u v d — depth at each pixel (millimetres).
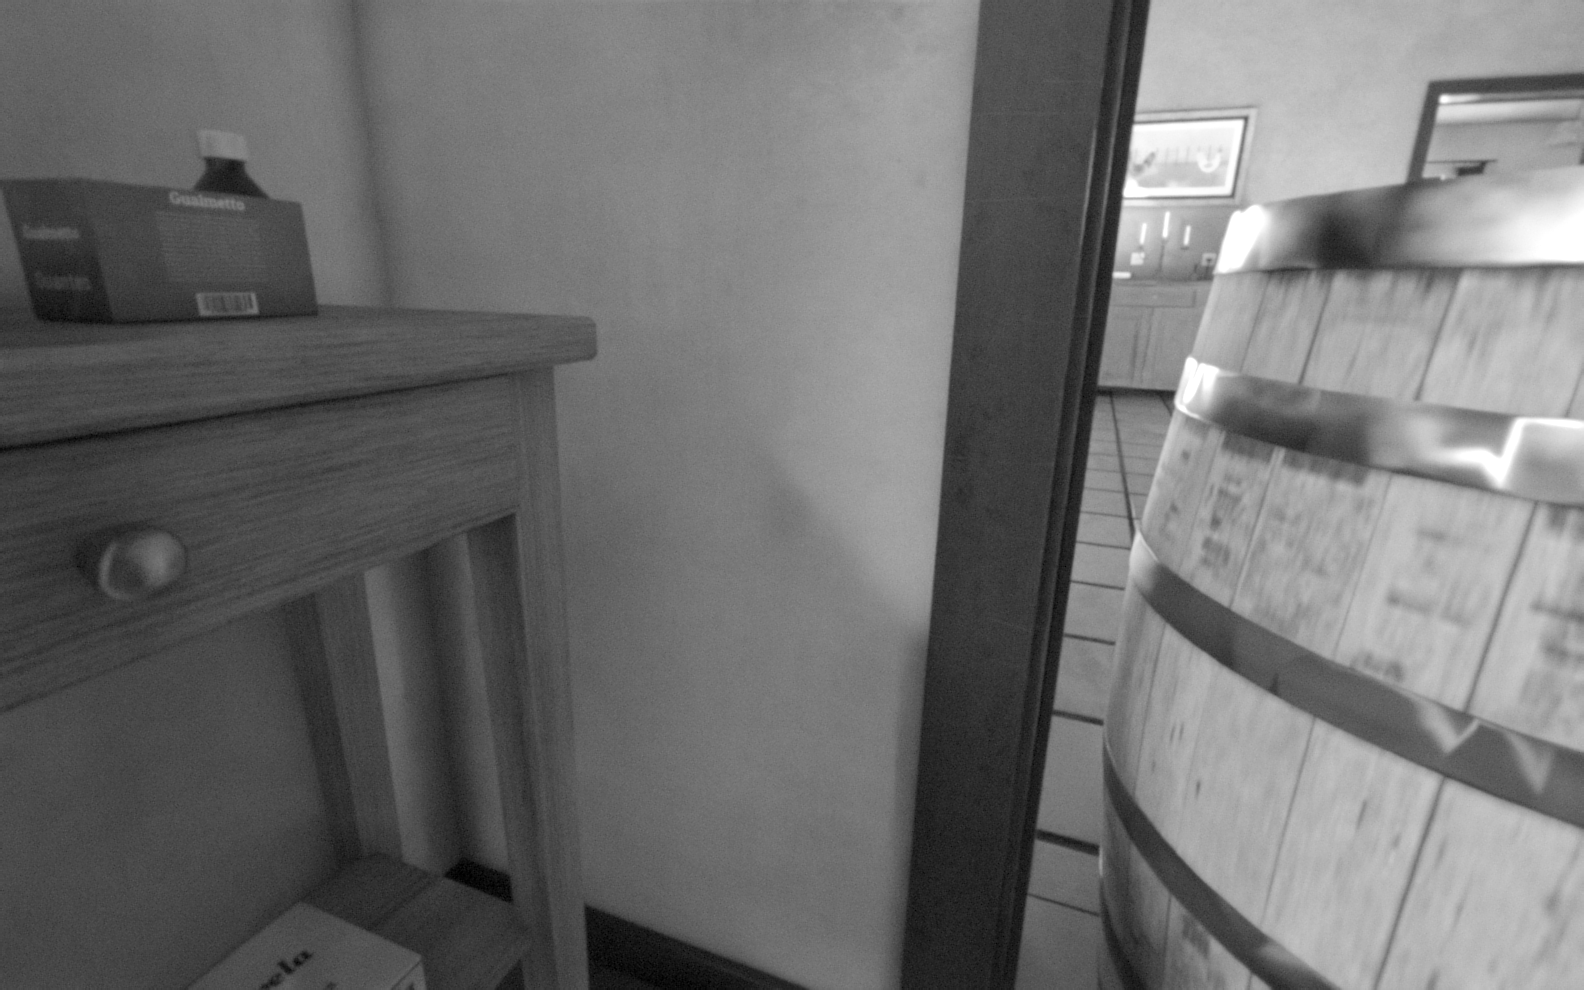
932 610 610
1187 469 630
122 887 598
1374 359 465
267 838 708
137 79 542
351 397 390
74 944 572
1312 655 493
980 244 524
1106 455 3632
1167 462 686
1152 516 698
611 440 702
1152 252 5512
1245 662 539
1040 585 585
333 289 702
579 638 783
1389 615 455
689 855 806
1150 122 5372
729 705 732
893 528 619
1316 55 4948
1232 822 558
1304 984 521
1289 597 510
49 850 550
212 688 644
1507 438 406
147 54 546
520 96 643
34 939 548
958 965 694
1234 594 554
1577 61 4507
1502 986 432
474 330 435
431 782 893
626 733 794
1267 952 542
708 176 599
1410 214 447
